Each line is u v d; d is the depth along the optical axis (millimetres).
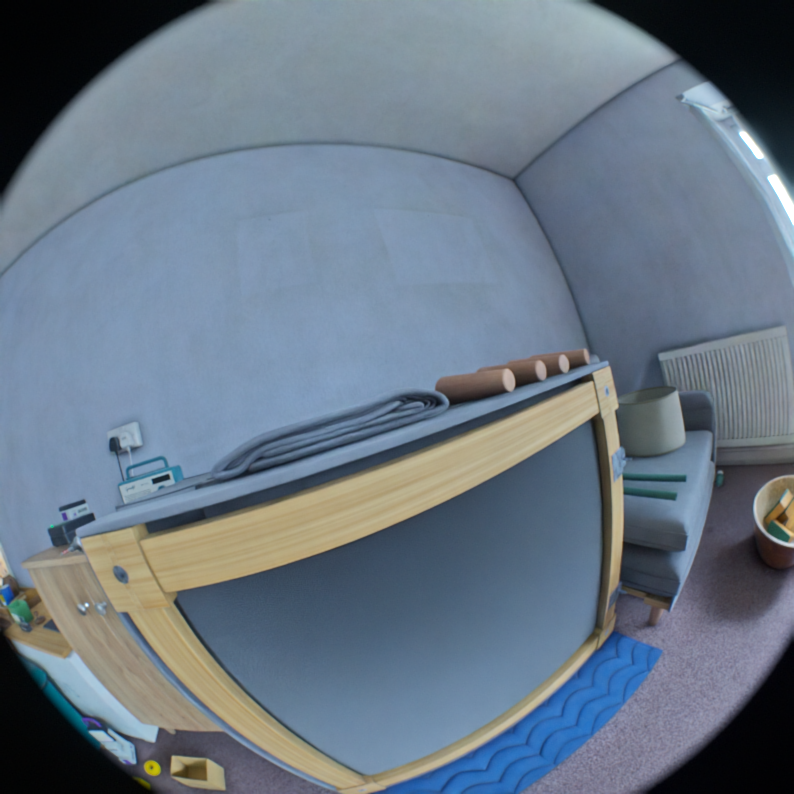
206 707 139
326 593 242
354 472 280
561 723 259
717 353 715
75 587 196
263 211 857
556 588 378
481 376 378
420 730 254
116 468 594
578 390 389
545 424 347
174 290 717
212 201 765
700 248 632
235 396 801
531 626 352
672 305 948
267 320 857
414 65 524
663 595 359
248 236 834
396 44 379
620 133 633
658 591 371
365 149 1071
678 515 376
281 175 888
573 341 1517
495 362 1219
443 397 333
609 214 1066
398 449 307
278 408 854
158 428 682
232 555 194
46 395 433
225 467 255
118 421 613
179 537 176
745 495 486
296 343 892
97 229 506
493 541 325
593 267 1353
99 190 423
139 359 659
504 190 1475
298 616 226
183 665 142
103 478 562
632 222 956
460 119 935
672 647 268
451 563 299
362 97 707
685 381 947
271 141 834
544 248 1537
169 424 701
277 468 261
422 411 331
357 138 1004
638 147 603
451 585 297
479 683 305
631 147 644
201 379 757
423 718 260
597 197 1073
